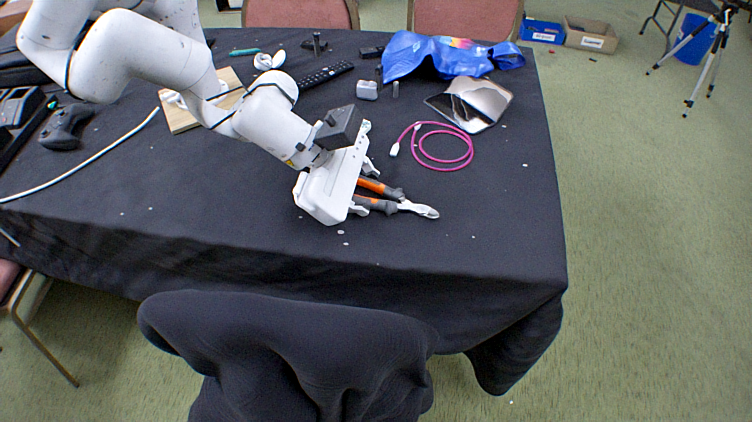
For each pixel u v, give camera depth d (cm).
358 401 50.8
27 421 106.9
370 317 47.2
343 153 69.3
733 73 244.8
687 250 151.9
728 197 170.0
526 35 244.5
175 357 126.3
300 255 67.1
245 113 56.8
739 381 116.7
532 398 119.4
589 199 167.9
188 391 119.6
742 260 148.2
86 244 81.8
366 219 71.3
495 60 99.9
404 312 83.3
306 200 62.2
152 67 47.9
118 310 135.7
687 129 199.7
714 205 166.8
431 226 70.4
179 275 90.1
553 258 65.6
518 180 76.8
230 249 69.3
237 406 48.0
